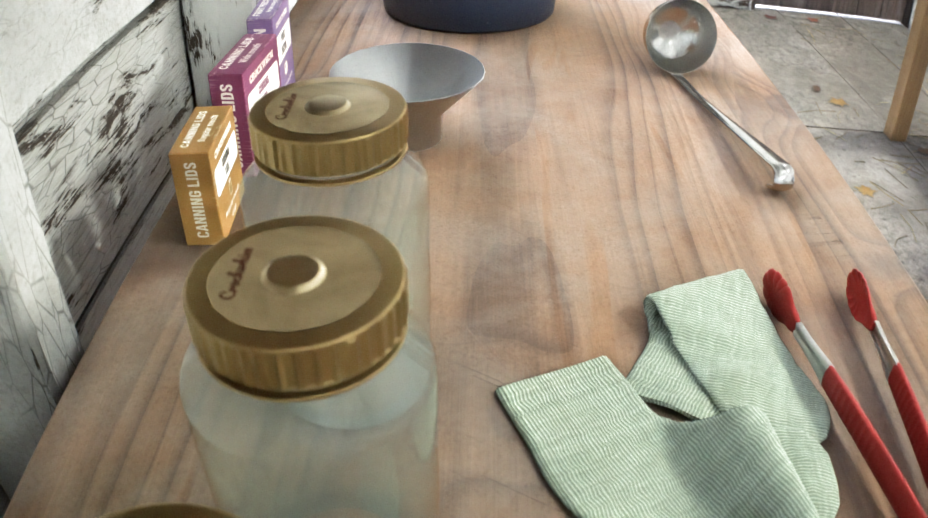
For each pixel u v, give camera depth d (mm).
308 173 341
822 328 503
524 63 863
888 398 448
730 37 964
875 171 2479
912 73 2513
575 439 421
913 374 465
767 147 666
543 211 614
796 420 429
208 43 919
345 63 697
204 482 396
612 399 444
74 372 459
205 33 912
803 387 452
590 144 707
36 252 436
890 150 2615
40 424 480
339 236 274
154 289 527
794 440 412
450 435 428
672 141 717
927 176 2470
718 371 454
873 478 398
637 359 479
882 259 569
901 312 517
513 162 677
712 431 397
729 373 452
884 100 2997
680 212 617
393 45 727
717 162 687
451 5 914
